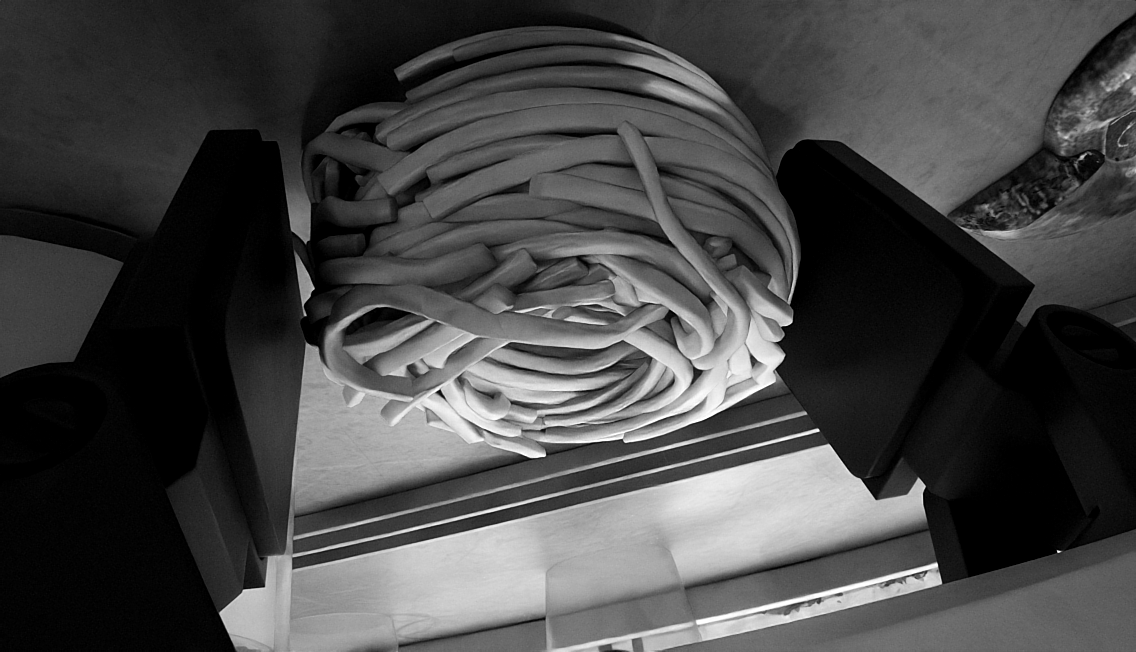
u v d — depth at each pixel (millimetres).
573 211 64
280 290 71
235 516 53
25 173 78
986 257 66
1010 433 63
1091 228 116
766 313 68
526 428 105
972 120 97
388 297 64
